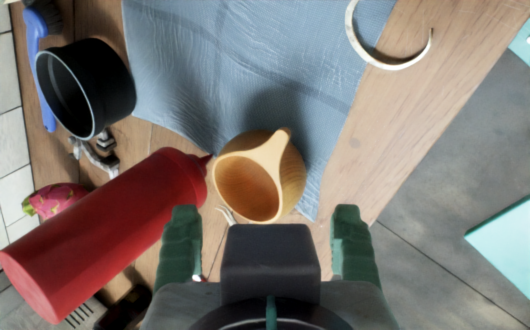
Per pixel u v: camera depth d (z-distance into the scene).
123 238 0.376
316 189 0.444
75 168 0.744
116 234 0.371
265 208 0.447
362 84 0.360
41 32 0.539
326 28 0.354
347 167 0.410
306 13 0.358
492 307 1.488
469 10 0.290
